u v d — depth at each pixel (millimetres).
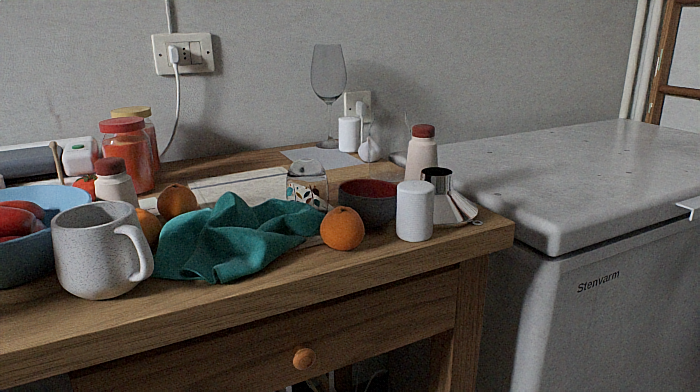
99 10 875
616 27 1526
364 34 1135
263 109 1080
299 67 1088
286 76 1080
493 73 1351
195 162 1000
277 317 590
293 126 1126
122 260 491
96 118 930
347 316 631
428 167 728
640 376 1057
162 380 536
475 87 1337
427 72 1249
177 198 686
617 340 950
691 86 1440
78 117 915
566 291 809
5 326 464
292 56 1072
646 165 1042
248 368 584
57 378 1053
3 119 859
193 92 999
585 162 1068
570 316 840
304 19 1058
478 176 983
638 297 935
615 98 1633
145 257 479
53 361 449
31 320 474
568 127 1404
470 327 764
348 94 1155
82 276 476
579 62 1497
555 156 1116
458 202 695
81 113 915
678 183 928
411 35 1193
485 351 953
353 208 638
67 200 651
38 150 810
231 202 626
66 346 450
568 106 1536
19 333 454
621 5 1505
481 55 1312
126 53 919
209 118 1031
